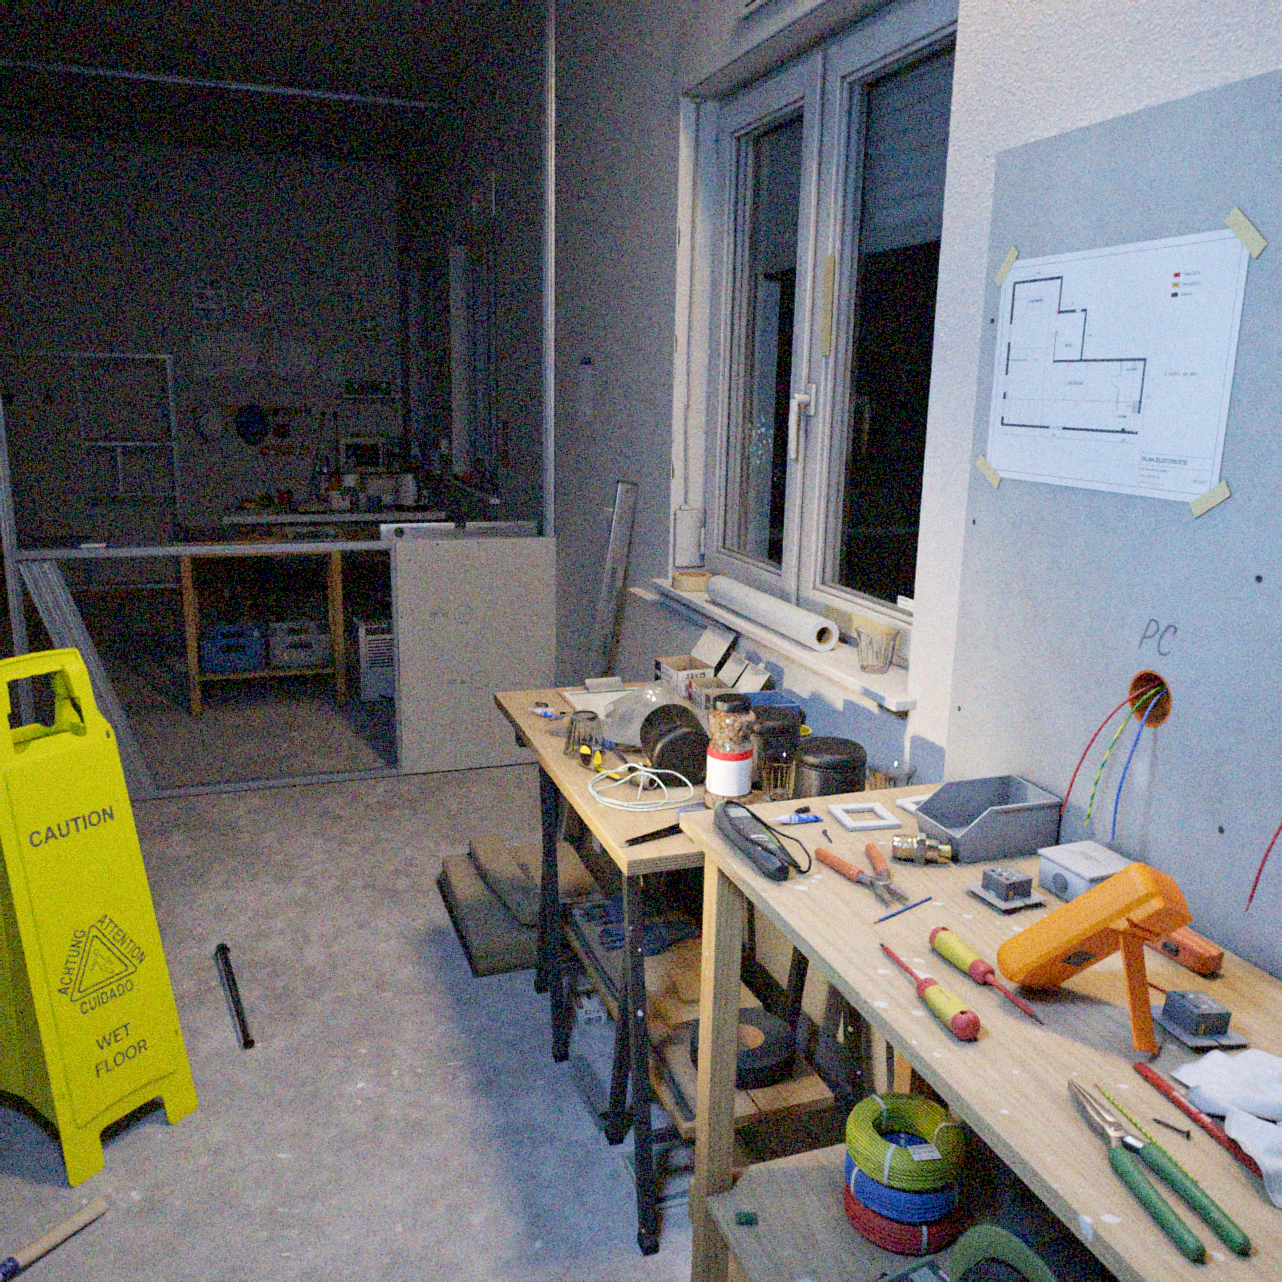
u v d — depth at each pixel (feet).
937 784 5.781
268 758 14.366
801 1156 5.882
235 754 14.492
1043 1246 4.125
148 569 25.586
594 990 8.727
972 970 3.849
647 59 9.894
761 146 8.802
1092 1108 3.113
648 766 6.886
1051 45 5.055
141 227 24.051
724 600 8.737
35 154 23.121
